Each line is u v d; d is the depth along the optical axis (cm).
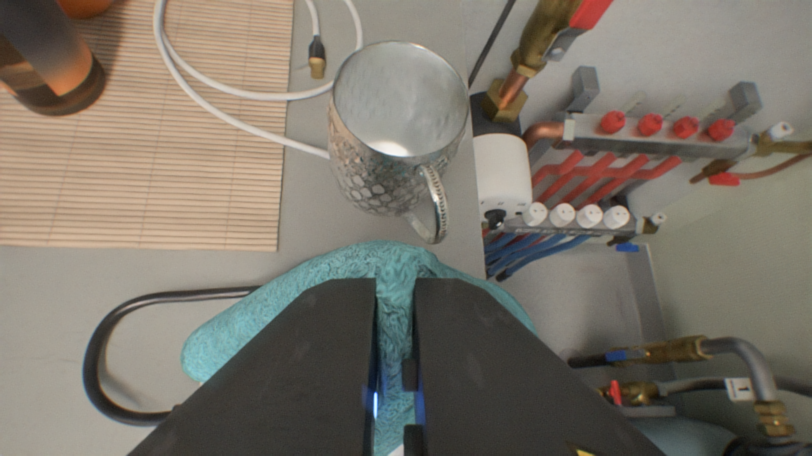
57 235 29.1
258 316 14.5
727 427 101.2
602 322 129.2
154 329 28.5
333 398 6.3
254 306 15.0
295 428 5.8
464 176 36.0
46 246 29.0
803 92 60.7
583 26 34.6
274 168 33.1
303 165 34.1
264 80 35.5
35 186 29.9
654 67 55.1
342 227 32.9
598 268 134.9
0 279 28.1
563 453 5.5
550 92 59.2
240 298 30.0
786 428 64.7
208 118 33.6
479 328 7.9
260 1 38.1
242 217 31.5
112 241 29.5
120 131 32.2
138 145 32.0
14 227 28.8
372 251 10.4
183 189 31.5
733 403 99.8
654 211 101.3
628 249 87.2
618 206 77.5
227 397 6.4
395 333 8.7
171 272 29.9
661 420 86.2
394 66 28.8
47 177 30.2
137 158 31.7
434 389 6.5
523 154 51.4
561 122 55.3
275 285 14.4
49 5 26.2
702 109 63.8
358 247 11.1
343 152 25.6
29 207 29.4
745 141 58.8
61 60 28.2
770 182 91.3
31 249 29.0
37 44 26.3
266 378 6.7
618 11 46.6
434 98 30.2
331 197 33.5
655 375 123.7
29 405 26.1
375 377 9.3
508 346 7.5
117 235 29.7
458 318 8.2
